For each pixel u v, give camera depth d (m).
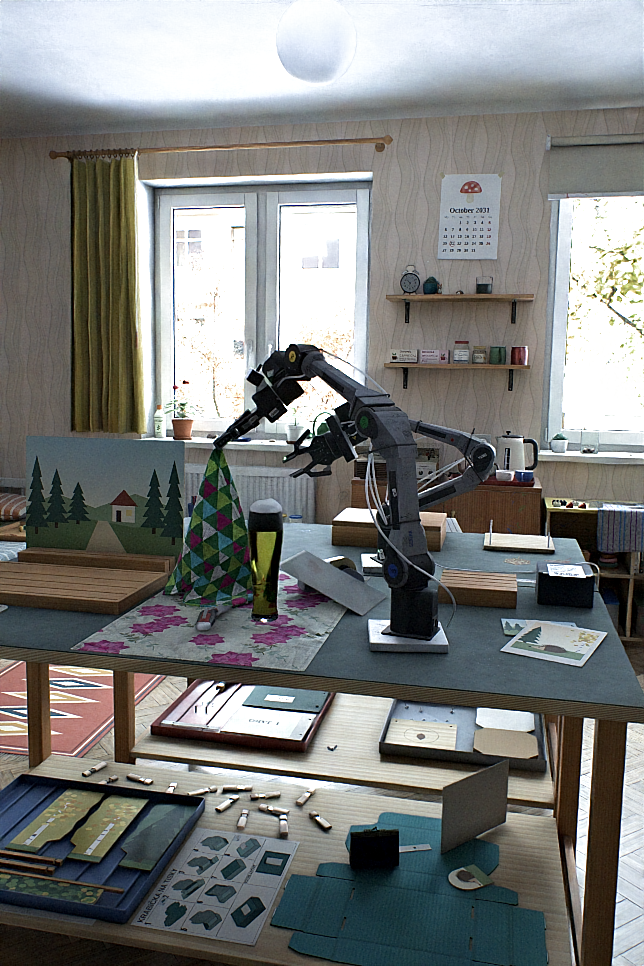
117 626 1.622
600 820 1.330
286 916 1.616
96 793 2.049
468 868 1.776
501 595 1.796
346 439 2.061
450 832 1.847
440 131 4.148
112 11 3.092
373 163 4.238
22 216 4.696
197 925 1.589
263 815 1.988
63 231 4.652
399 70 3.644
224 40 3.346
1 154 4.679
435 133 4.154
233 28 3.228
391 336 4.321
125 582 1.853
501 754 2.271
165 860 1.772
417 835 1.908
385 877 1.746
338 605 1.794
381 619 1.700
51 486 2.133
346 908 1.643
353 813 2.004
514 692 1.319
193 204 4.653
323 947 1.530
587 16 3.069
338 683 1.371
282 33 2.458
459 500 3.912
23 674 3.406
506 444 4.072
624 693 1.322
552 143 3.990
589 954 1.360
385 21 3.141
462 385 4.271
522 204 4.104
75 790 2.062
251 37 3.312
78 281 4.474
